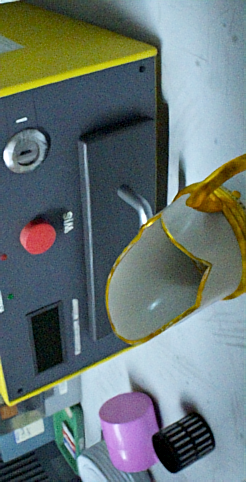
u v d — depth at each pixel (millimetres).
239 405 433
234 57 328
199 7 343
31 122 375
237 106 341
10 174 386
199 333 466
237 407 436
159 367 559
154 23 395
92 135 390
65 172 404
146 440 569
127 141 397
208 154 385
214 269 220
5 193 391
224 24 327
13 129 371
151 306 256
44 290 447
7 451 982
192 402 511
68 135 391
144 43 400
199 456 482
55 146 391
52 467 1020
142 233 255
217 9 328
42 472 1013
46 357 483
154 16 392
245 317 396
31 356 475
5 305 437
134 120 403
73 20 481
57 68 374
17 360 471
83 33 441
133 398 607
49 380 502
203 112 376
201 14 344
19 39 448
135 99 402
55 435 999
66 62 382
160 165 450
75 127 391
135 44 400
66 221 424
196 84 373
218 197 222
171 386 544
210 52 348
